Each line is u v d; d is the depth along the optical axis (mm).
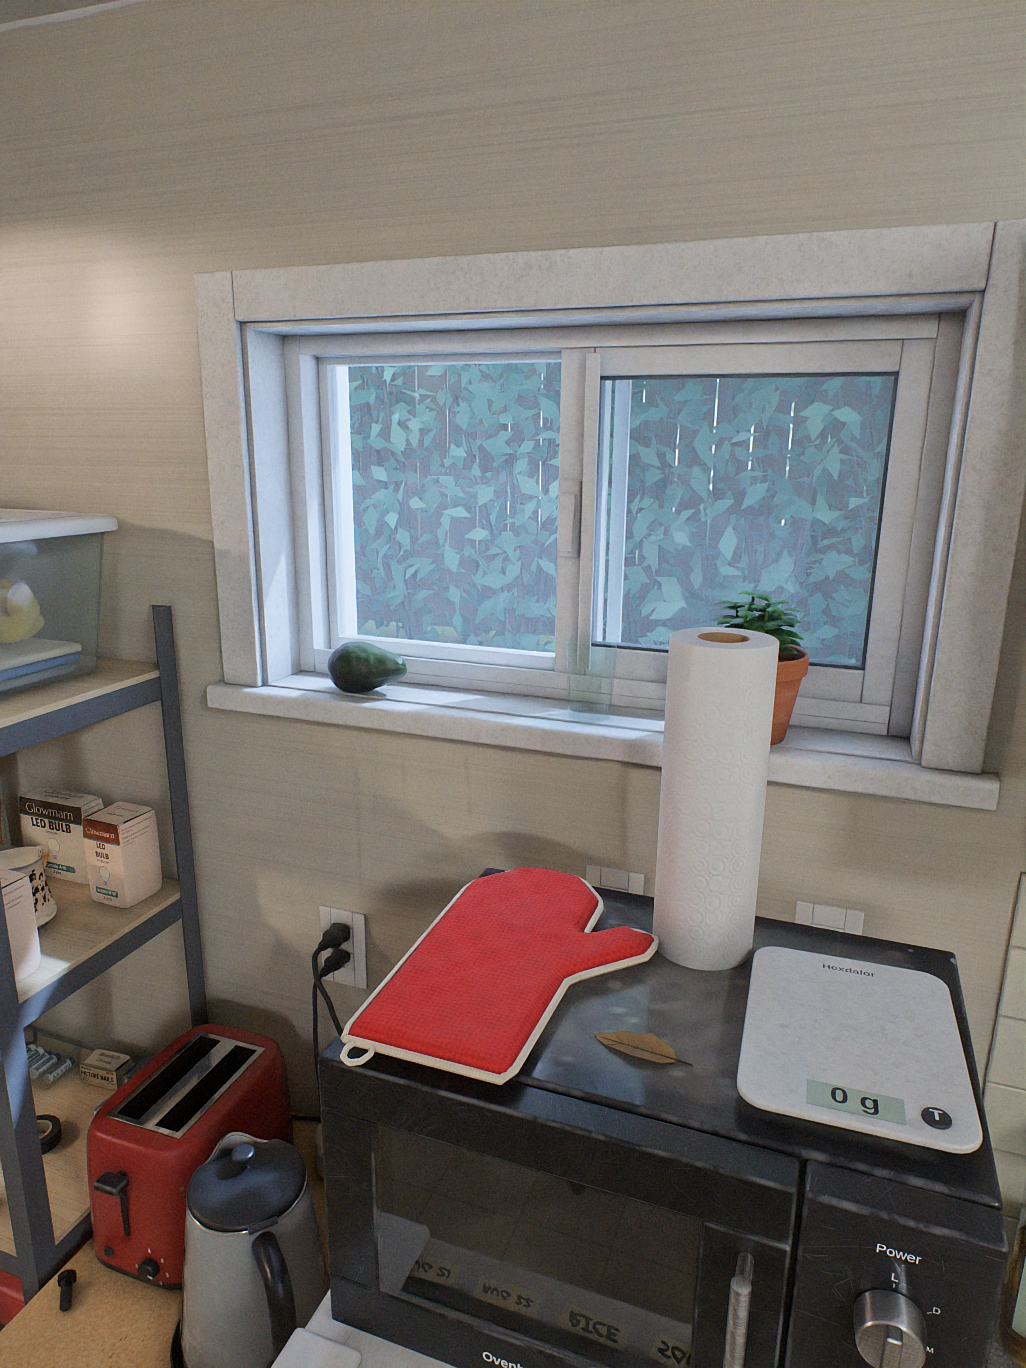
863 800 939
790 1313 562
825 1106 577
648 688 1070
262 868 1251
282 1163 933
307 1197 924
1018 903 904
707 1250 570
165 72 1016
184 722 1236
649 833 1033
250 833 1243
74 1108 1315
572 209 899
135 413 1142
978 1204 530
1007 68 752
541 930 777
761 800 735
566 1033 675
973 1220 518
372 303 983
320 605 1228
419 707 1085
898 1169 551
